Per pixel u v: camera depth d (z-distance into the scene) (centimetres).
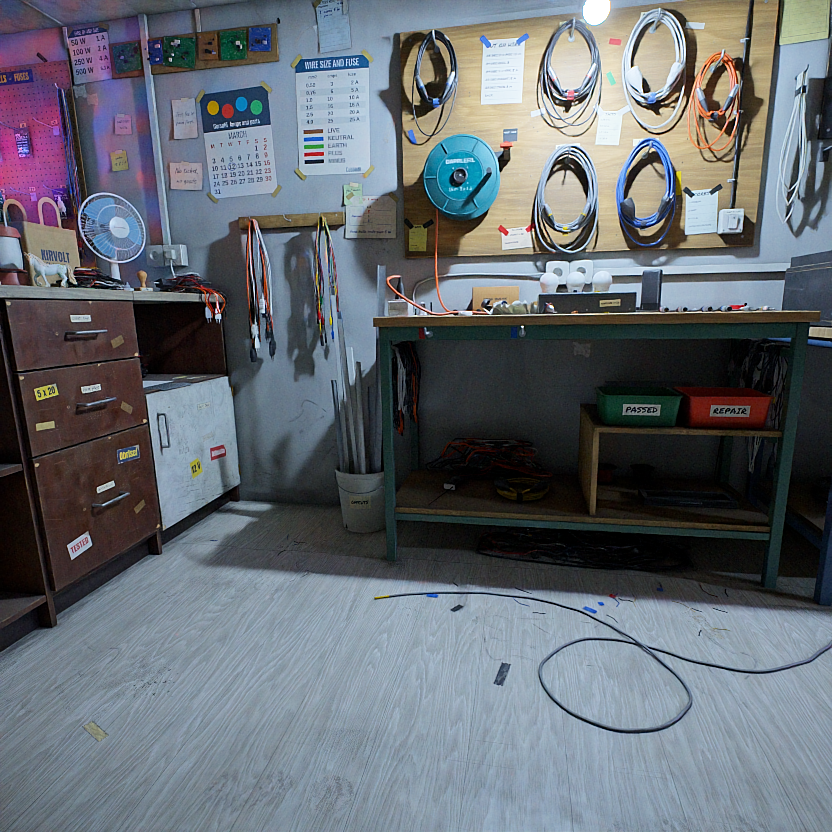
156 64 214.0
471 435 223.1
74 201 228.2
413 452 223.4
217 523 222.7
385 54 198.8
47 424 144.8
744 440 204.0
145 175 225.5
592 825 90.1
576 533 193.0
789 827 89.1
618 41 182.9
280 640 142.5
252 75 209.1
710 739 107.5
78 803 95.7
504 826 90.2
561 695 120.5
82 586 165.0
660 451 210.5
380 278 189.7
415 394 204.5
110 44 215.7
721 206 187.6
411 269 213.5
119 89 219.9
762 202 186.6
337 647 139.1
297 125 209.9
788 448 155.1
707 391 176.4
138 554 189.2
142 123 221.1
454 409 222.1
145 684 126.3
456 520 179.1
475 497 191.2
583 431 194.3
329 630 146.6
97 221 204.3
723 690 121.1
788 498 185.0
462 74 193.9
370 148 206.7
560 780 98.8
